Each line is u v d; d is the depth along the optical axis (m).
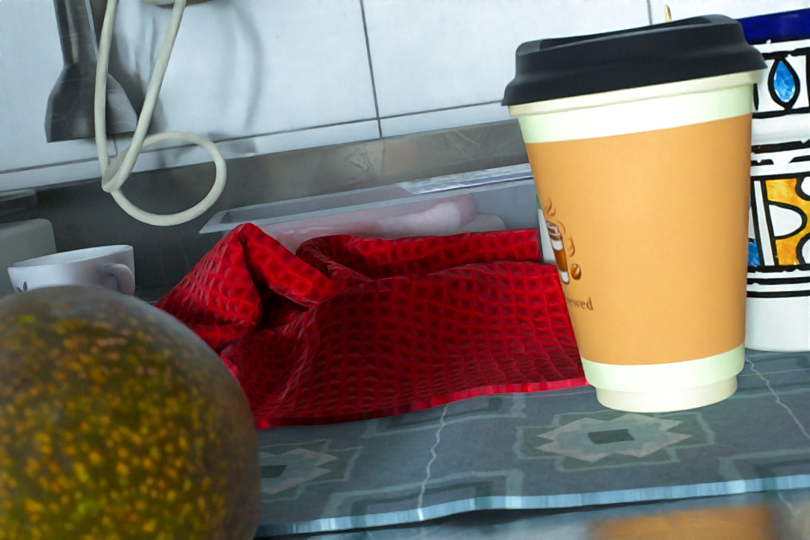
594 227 0.336
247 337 0.458
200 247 0.859
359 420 0.388
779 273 0.387
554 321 0.453
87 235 0.867
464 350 0.435
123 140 0.867
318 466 0.343
